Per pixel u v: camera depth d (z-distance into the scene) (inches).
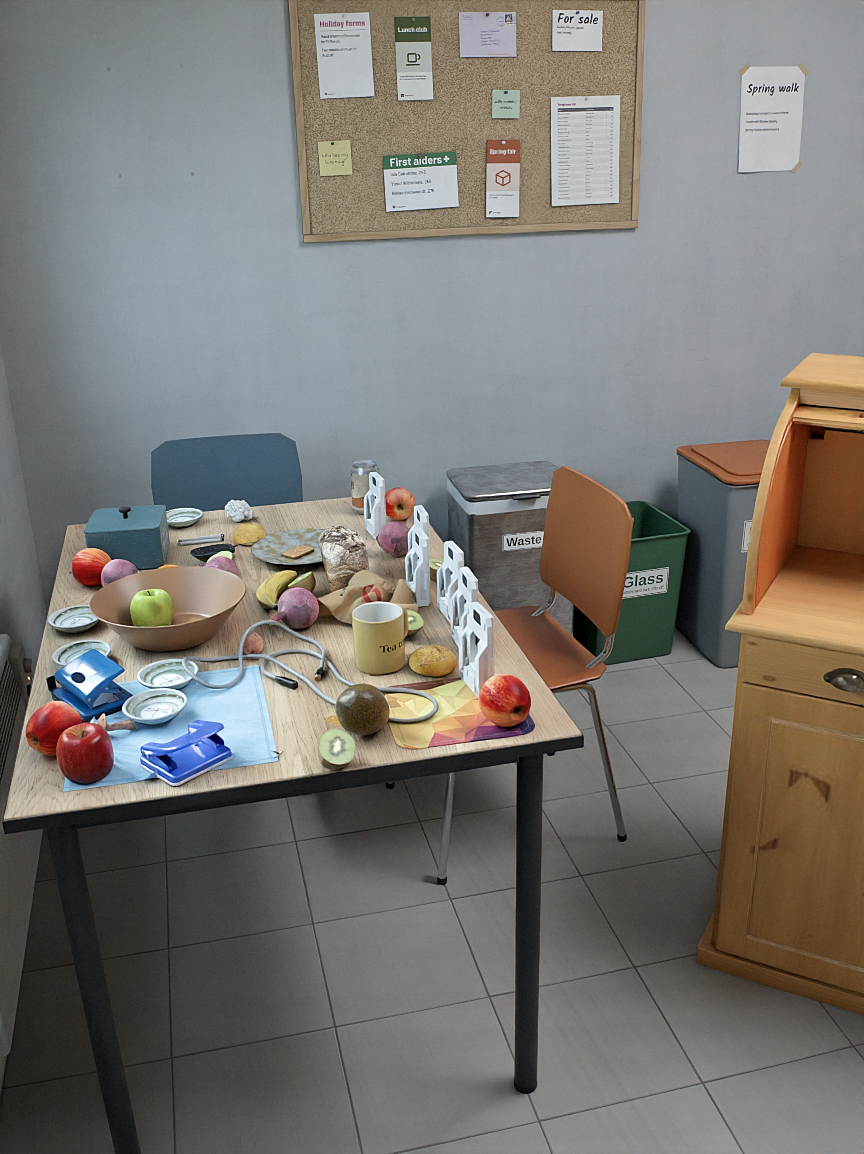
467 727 62.30
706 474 126.61
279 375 123.73
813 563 82.23
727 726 118.46
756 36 122.24
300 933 89.18
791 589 77.72
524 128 119.58
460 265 124.01
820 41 124.17
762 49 122.95
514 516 121.84
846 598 75.99
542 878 95.10
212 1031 79.35
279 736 61.97
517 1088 73.54
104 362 118.60
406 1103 72.93
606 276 128.59
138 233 114.57
